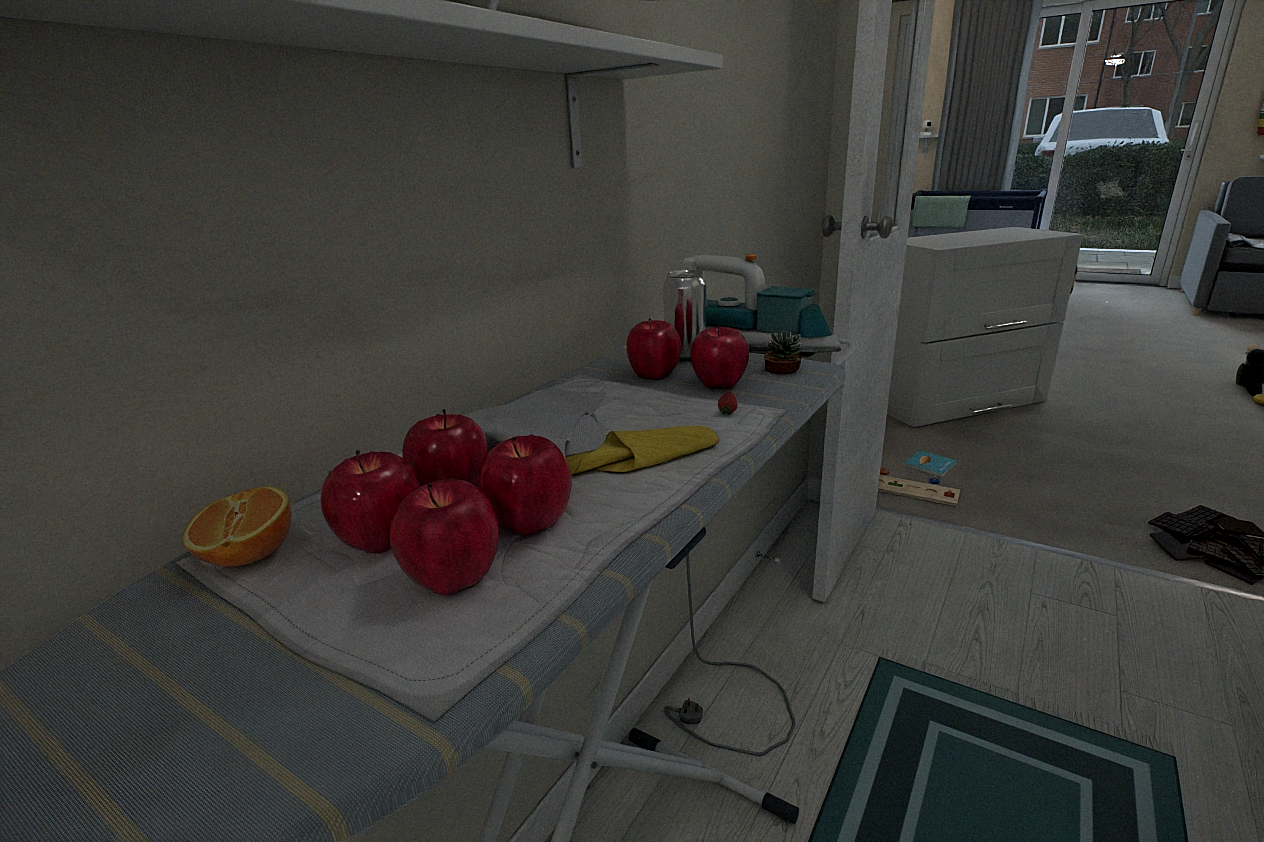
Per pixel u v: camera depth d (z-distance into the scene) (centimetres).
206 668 43.6
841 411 158.0
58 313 49.3
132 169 51.6
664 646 153.9
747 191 147.7
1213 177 474.4
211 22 48.5
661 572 145.4
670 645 155.2
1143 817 120.8
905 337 282.6
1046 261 278.0
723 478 65.2
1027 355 294.3
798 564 198.6
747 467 68.2
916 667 158.1
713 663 160.1
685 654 163.3
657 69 91.0
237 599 50.2
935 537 208.7
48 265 48.3
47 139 47.0
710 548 167.1
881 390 193.9
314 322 66.5
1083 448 261.9
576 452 70.3
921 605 178.8
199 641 46.2
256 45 57.5
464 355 84.5
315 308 66.4
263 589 51.2
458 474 60.3
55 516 51.4
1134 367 346.6
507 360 91.5
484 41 62.1
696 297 96.9
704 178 129.8
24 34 45.1
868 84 130.4
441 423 63.2
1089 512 218.2
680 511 59.7
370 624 46.8
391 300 73.8
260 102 58.6
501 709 40.0
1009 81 512.8
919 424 287.2
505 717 40.2
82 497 52.6
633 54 75.6
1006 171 533.5
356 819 34.2
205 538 51.8
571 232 98.2
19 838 33.0
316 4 44.7
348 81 65.0
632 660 141.1
